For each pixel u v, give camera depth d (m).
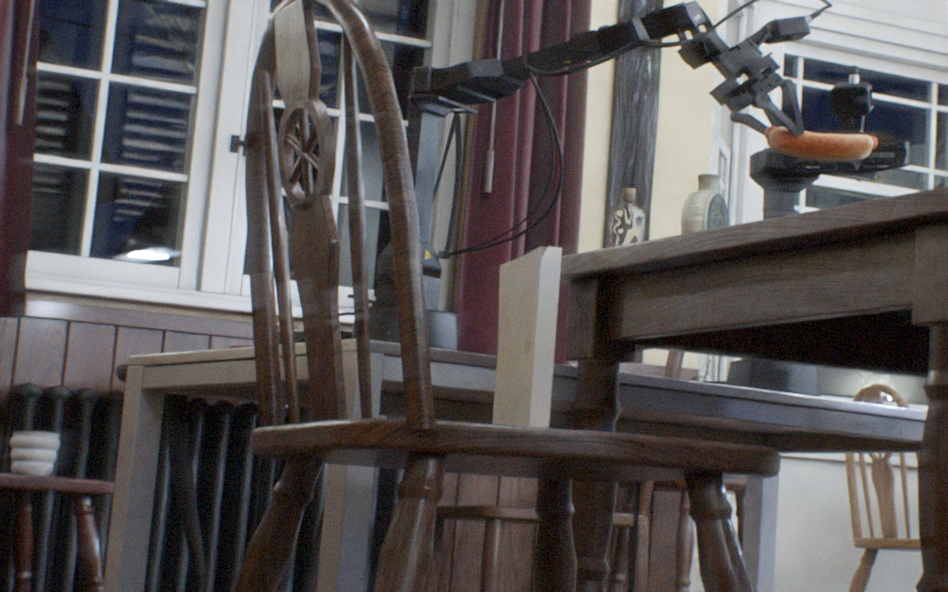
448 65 5.214
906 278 1.999
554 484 2.168
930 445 1.909
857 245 2.069
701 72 5.480
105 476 4.457
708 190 2.479
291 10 1.967
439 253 2.702
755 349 2.550
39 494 4.313
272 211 2.042
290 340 2.022
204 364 2.546
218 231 4.859
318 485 4.691
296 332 2.718
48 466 4.091
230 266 4.863
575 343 2.450
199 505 4.625
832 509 6.256
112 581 2.613
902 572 6.350
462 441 1.786
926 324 1.945
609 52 2.542
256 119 2.091
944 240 1.935
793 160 2.685
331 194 5.046
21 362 4.530
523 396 1.975
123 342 4.645
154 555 4.486
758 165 3.062
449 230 2.716
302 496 2.054
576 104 5.169
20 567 4.259
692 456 1.859
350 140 1.869
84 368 4.595
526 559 5.057
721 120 6.192
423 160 2.681
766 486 3.314
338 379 1.913
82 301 4.611
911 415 2.867
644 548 4.480
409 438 1.785
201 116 4.896
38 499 4.422
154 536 4.493
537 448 1.801
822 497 6.244
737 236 2.166
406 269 1.787
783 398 2.717
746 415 2.675
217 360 2.525
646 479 2.108
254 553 2.048
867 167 2.674
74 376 4.582
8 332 4.525
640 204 5.324
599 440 1.816
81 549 3.985
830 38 6.500
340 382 1.913
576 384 2.448
